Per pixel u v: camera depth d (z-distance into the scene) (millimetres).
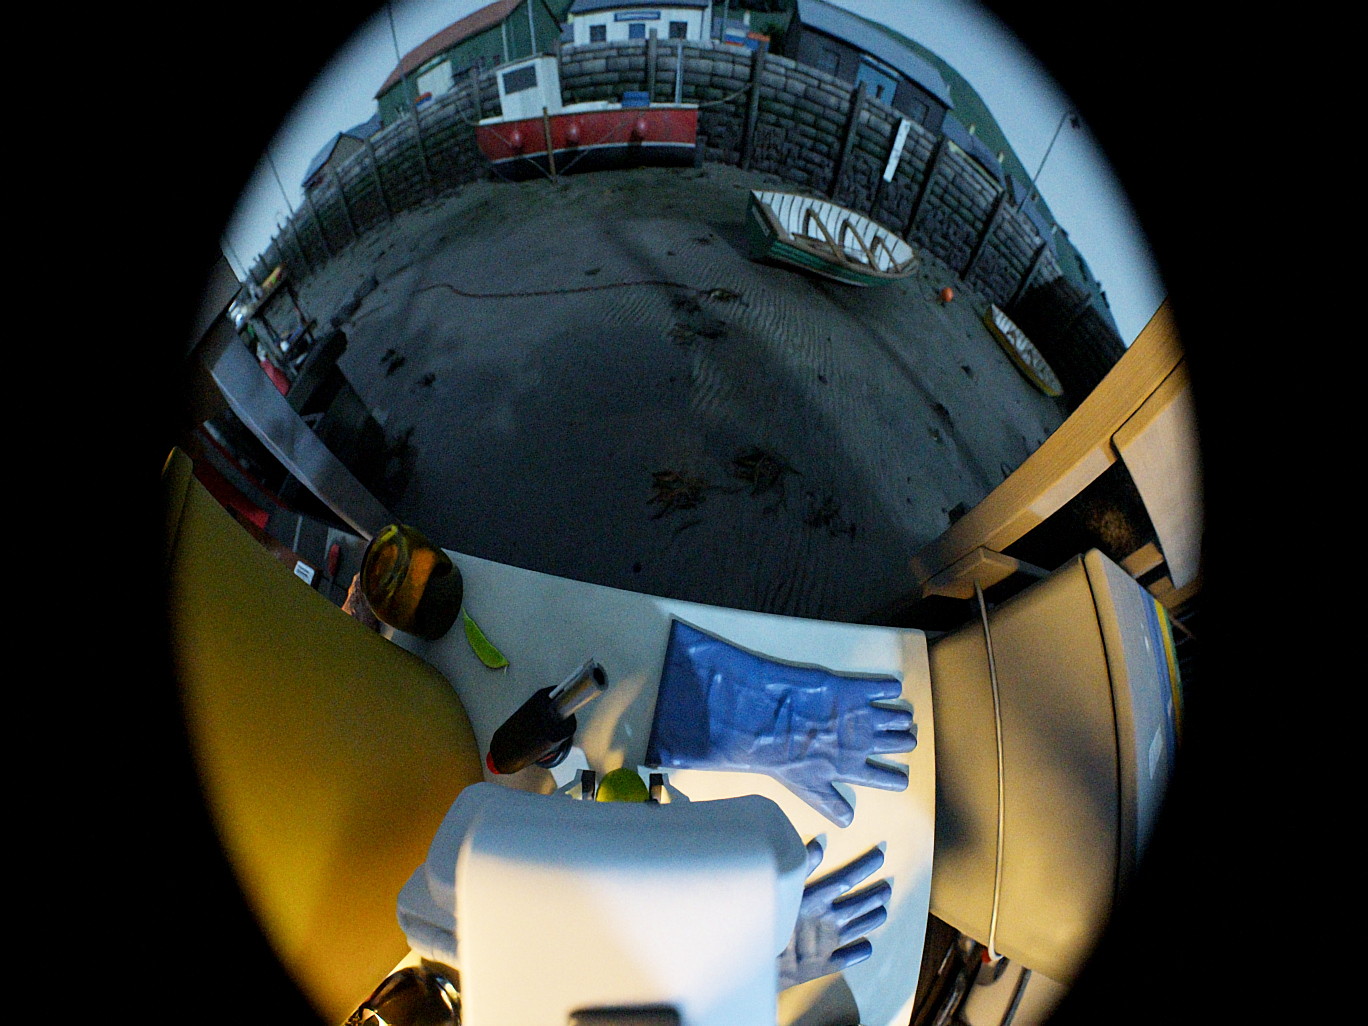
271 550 284
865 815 196
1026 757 151
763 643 254
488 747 196
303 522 492
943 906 181
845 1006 117
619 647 243
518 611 244
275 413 126
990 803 178
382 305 3403
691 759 206
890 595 406
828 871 177
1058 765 111
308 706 53
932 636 508
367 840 59
